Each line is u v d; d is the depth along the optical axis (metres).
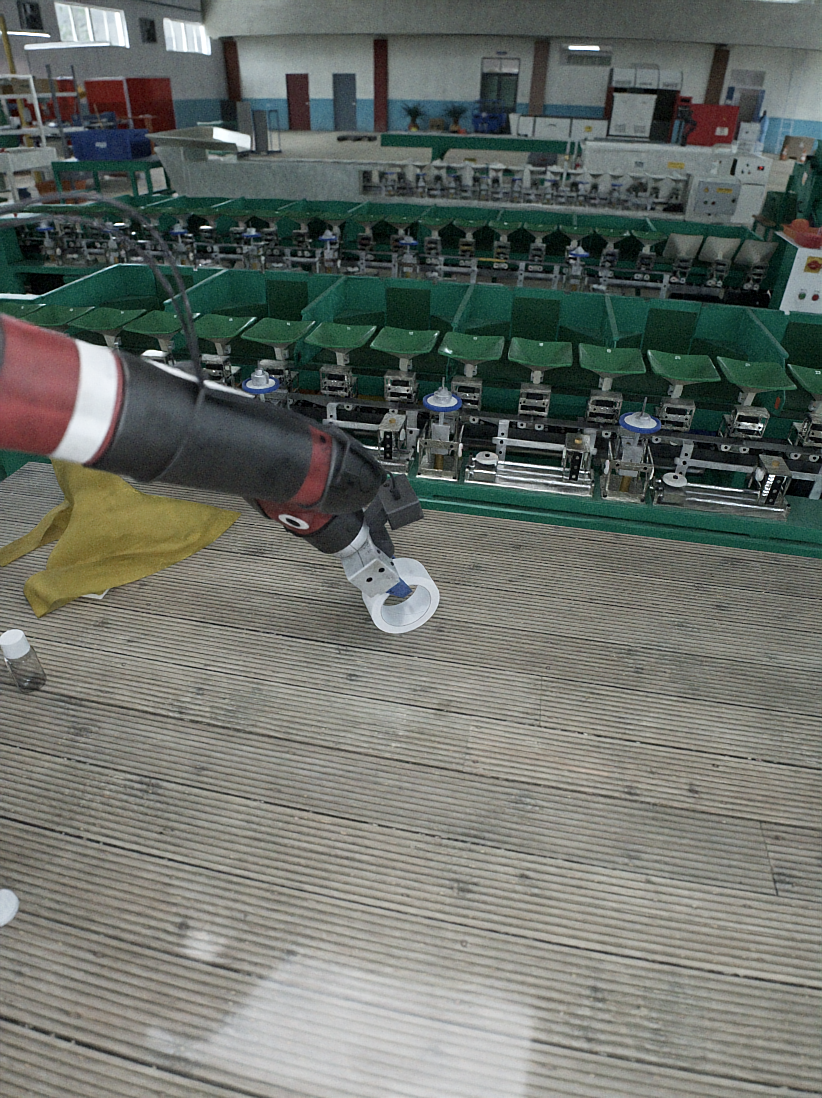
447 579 1.094
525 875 0.683
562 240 3.539
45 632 0.972
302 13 22.869
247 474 0.546
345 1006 0.578
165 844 0.703
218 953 0.613
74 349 0.437
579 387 1.795
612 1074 0.535
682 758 0.806
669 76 18.491
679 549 1.175
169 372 0.494
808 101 22.412
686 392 1.764
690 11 20.576
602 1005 0.580
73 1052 0.539
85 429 0.442
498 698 0.884
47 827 0.714
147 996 0.579
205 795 0.755
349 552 0.847
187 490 1.315
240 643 0.962
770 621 1.018
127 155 5.811
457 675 0.918
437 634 0.985
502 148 10.647
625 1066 0.540
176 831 0.716
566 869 0.688
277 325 1.706
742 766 0.796
